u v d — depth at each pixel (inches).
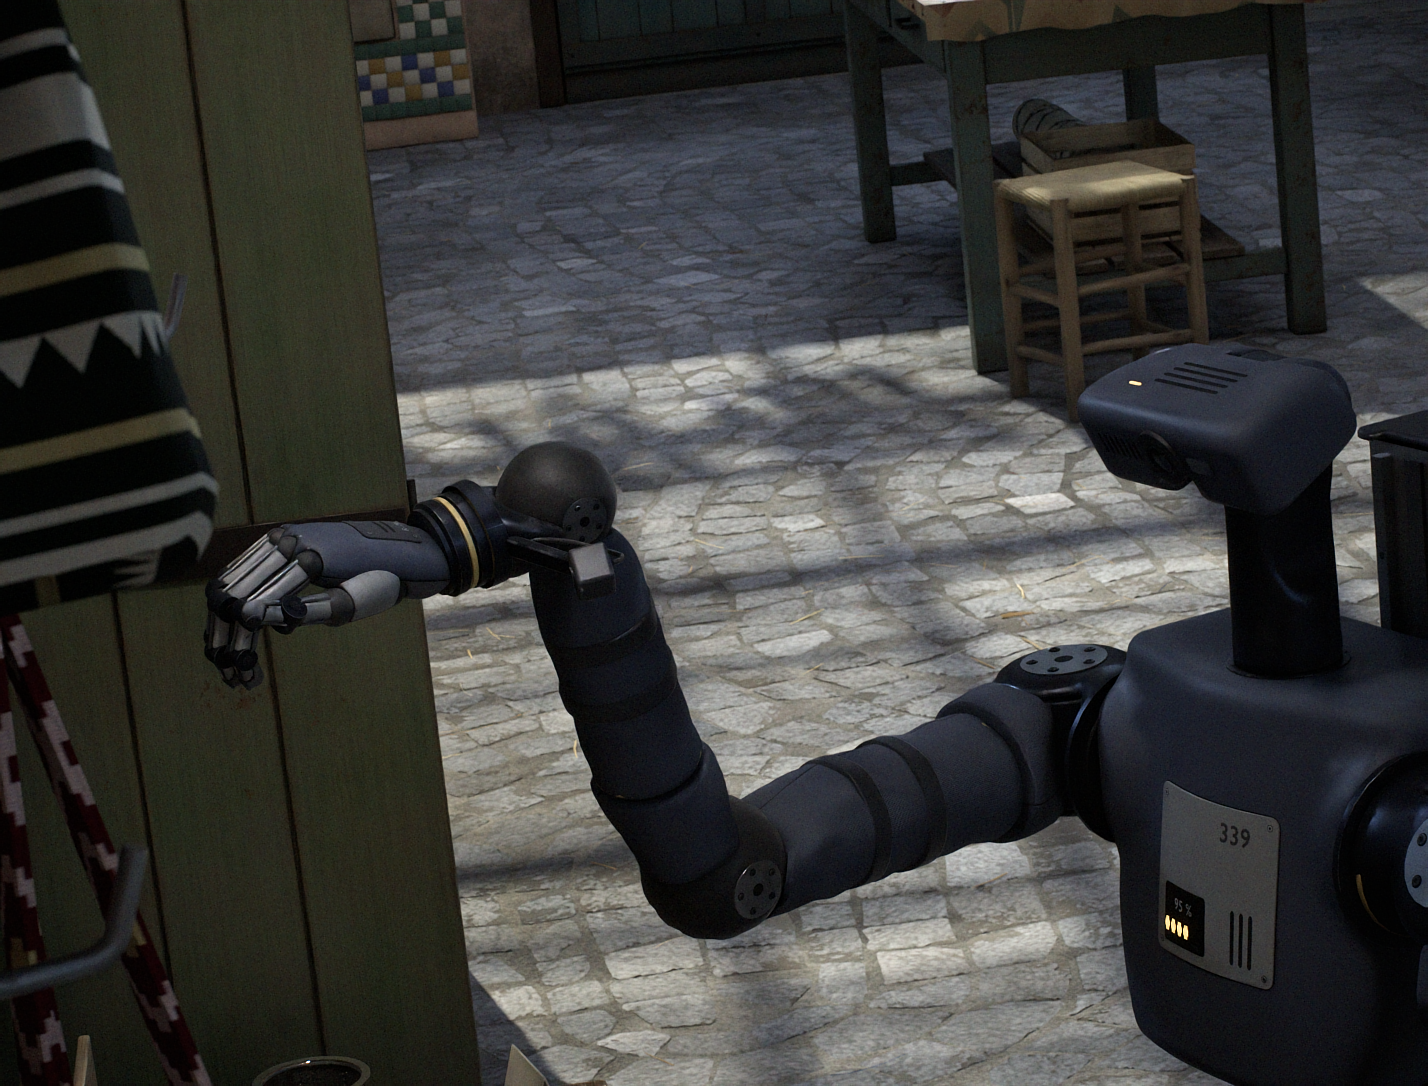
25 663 45.99
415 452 328.69
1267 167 414.16
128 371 31.07
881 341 351.73
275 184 107.73
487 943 215.36
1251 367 101.88
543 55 503.05
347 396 109.27
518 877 225.15
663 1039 199.42
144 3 106.30
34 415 31.13
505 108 505.16
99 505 31.13
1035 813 110.06
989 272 332.95
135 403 31.10
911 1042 195.97
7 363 31.08
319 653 110.92
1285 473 99.67
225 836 111.95
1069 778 109.52
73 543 31.10
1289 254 335.16
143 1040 113.20
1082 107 462.76
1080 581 271.60
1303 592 103.46
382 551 94.88
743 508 299.92
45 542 31.05
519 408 340.57
